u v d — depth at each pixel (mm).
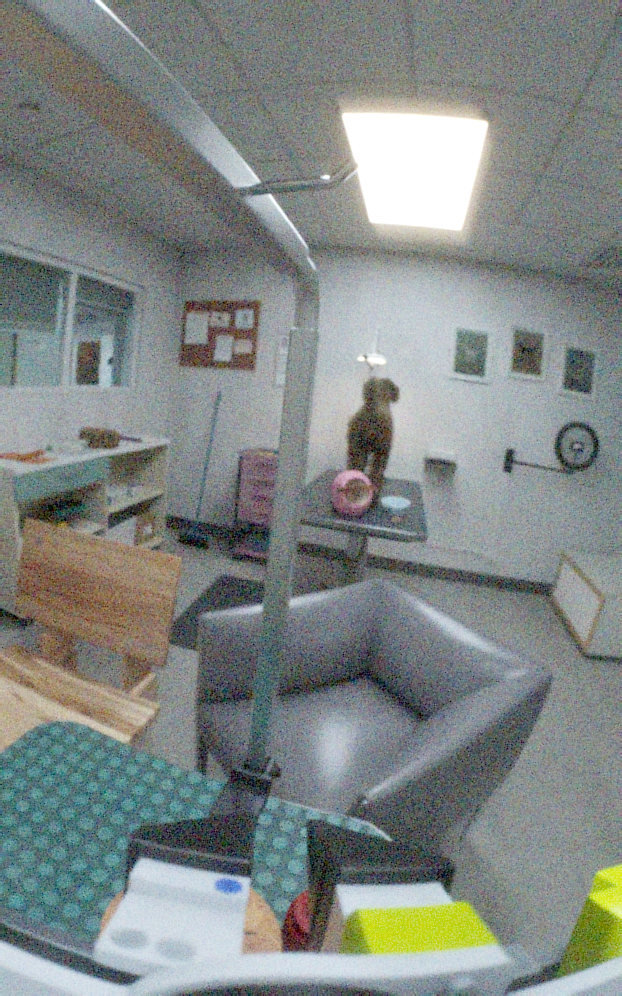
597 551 2827
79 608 1451
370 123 1330
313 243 3063
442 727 756
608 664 2021
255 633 1143
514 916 733
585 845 916
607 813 1023
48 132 1453
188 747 1477
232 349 3496
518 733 853
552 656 2165
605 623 2026
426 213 2108
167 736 1520
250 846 77
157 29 869
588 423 2706
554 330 2671
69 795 447
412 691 1106
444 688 1037
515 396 2870
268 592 457
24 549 1544
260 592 2854
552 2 491
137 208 2505
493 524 3090
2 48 68
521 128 1134
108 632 1411
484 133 1205
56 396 2501
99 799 452
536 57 733
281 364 3393
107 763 516
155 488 3335
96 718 1222
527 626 2541
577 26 534
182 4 759
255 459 3155
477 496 3097
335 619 1247
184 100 129
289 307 3293
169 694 1775
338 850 78
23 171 1774
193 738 1529
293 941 208
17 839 359
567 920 660
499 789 1261
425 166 1589
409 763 645
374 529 1649
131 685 1441
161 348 3548
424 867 65
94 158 1770
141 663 1500
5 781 438
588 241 1890
